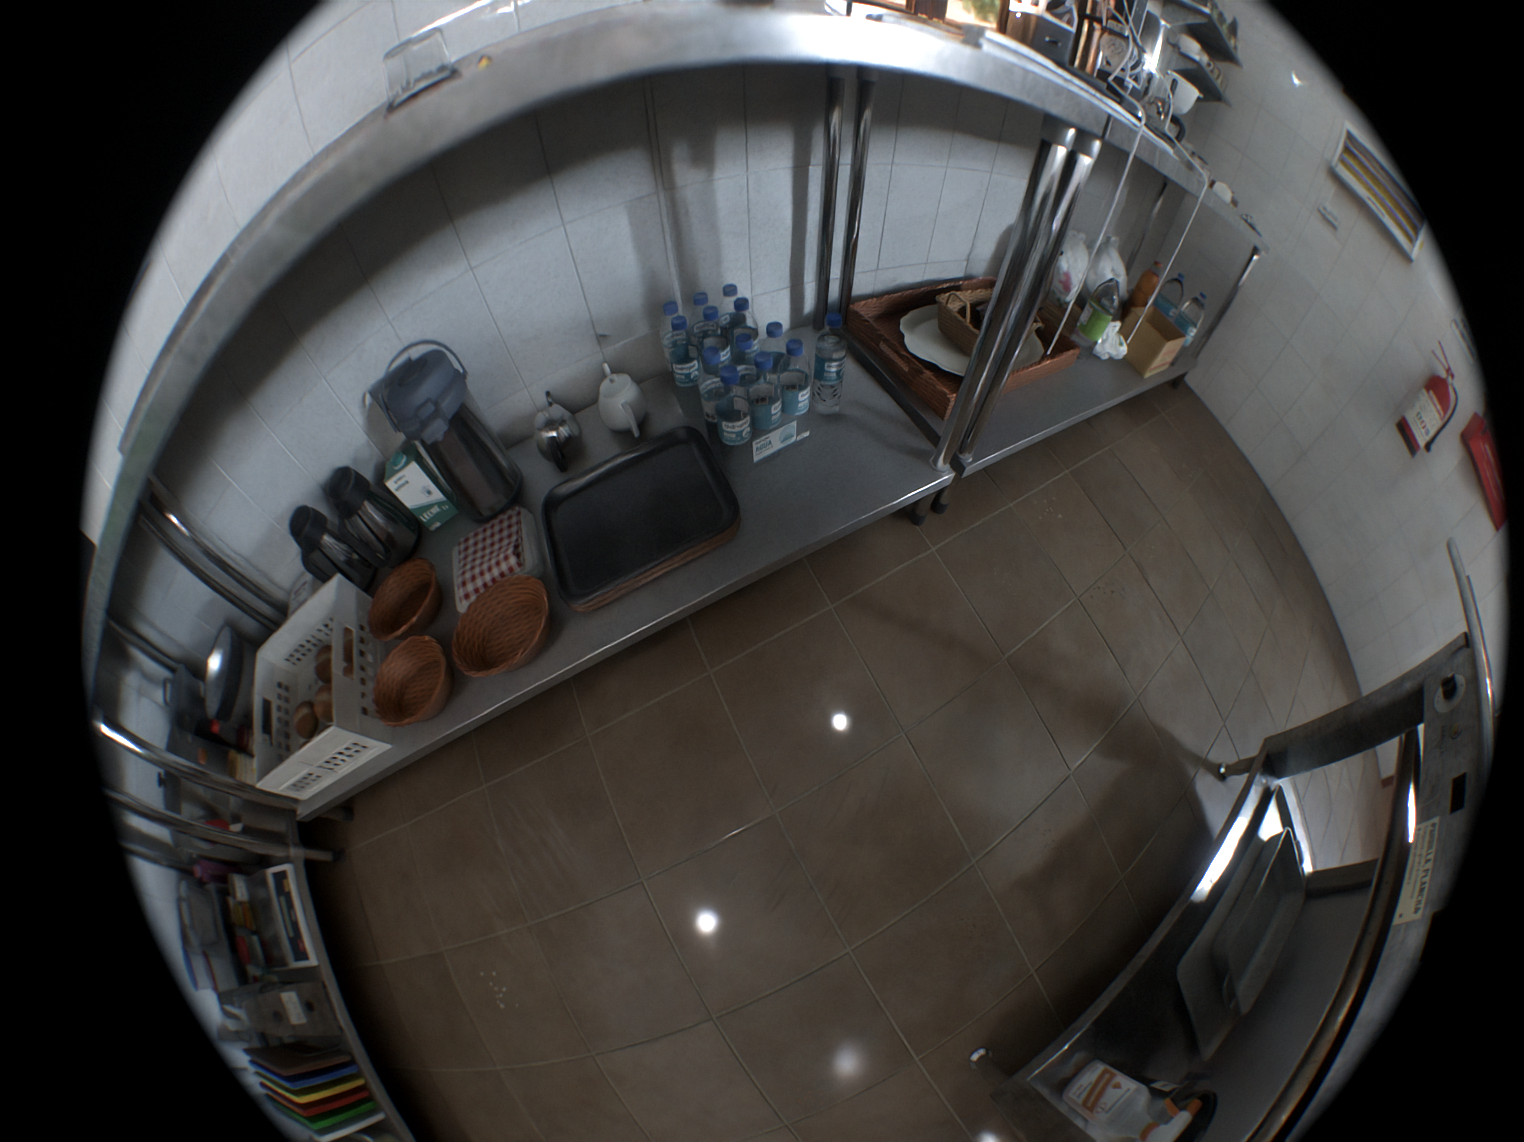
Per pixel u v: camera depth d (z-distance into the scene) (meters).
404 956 0.523
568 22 0.250
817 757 0.810
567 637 0.688
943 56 0.175
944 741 0.824
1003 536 1.036
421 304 0.519
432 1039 0.434
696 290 0.863
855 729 0.834
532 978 0.576
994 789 0.780
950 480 0.874
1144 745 0.803
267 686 0.466
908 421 0.916
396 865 0.624
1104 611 0.952
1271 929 0.370
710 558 0.758
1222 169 0.681
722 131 0.573
